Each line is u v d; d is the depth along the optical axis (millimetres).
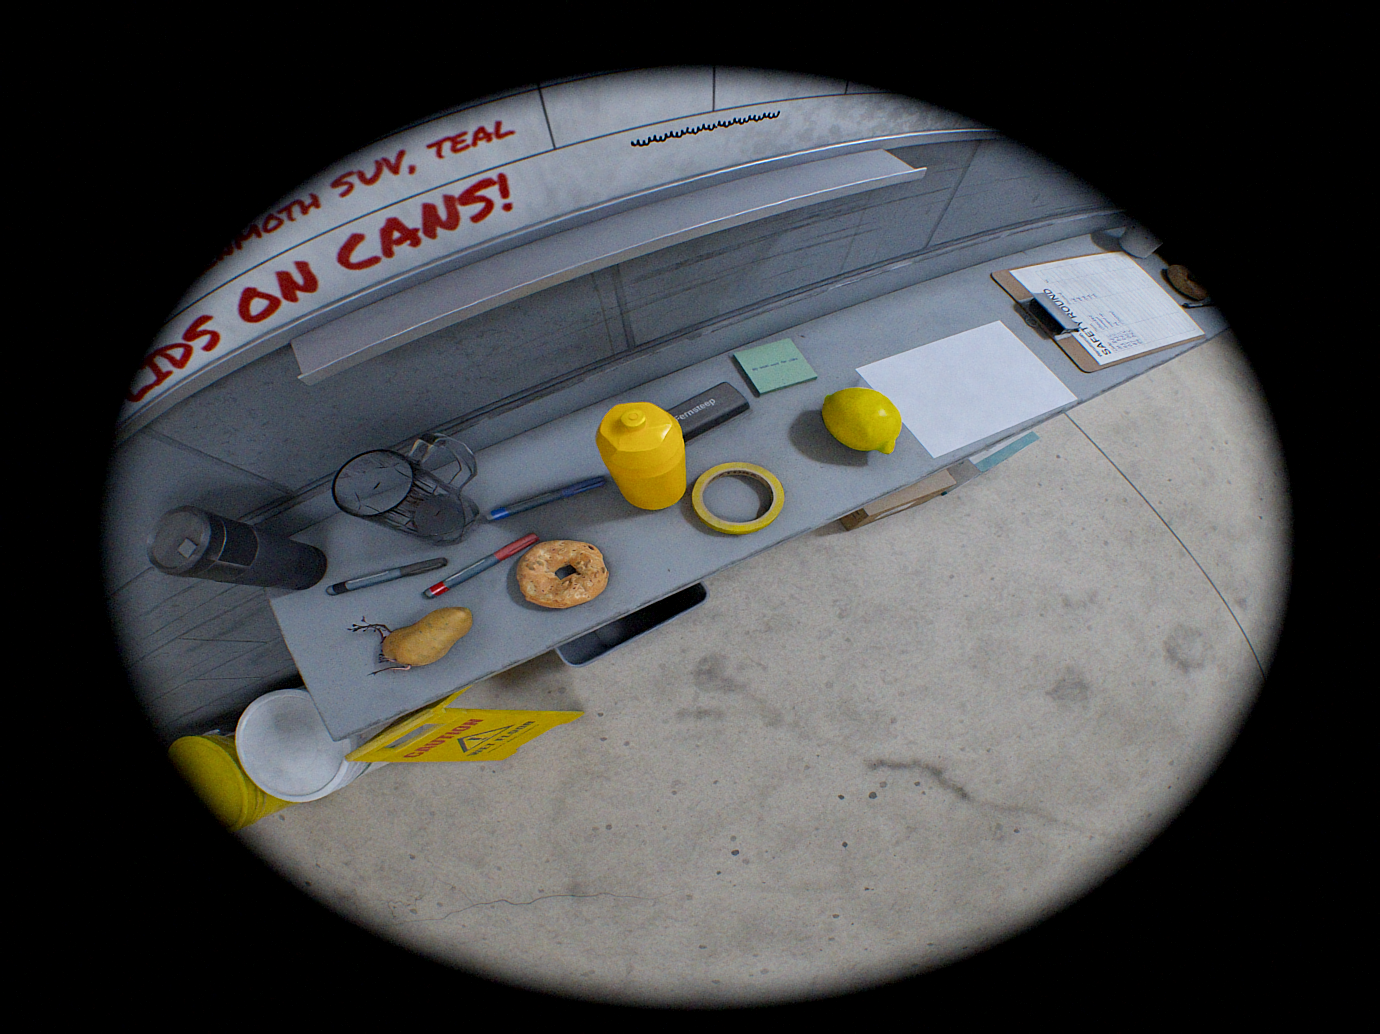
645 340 543
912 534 1529
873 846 1268
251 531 439
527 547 550
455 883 1238
